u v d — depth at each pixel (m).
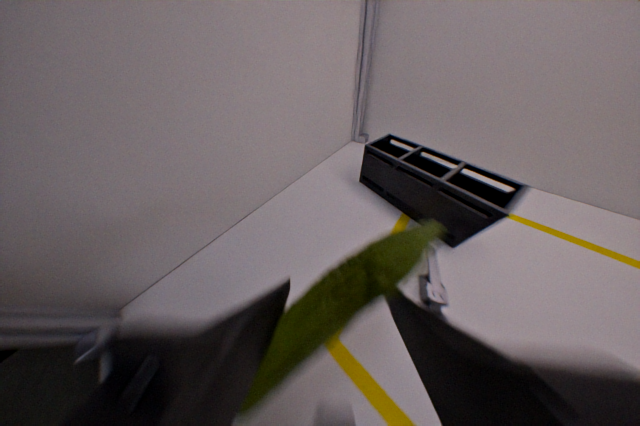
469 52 0.340
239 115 0.301
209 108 0.259
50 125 0.157
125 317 0.287
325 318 0.080
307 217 0.417
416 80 0.437
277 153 0.419
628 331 0.204
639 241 0.284
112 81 0.174
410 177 0.322
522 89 0.322
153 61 0.191
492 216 0.227
